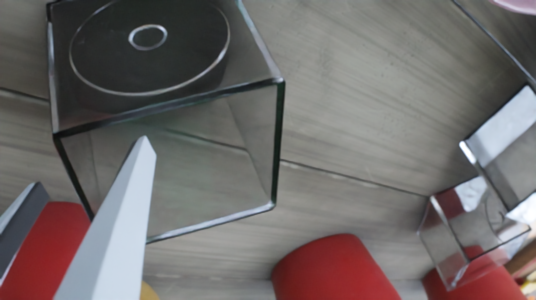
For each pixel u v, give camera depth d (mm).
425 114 354
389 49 288
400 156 388
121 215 79
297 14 246
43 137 251
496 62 334
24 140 248
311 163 353
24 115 235
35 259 260
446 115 365
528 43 329
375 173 395
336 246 445
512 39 319
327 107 311
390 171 401
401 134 364
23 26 198
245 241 410
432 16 277
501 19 298
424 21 278
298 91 291
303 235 437
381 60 293
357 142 352
